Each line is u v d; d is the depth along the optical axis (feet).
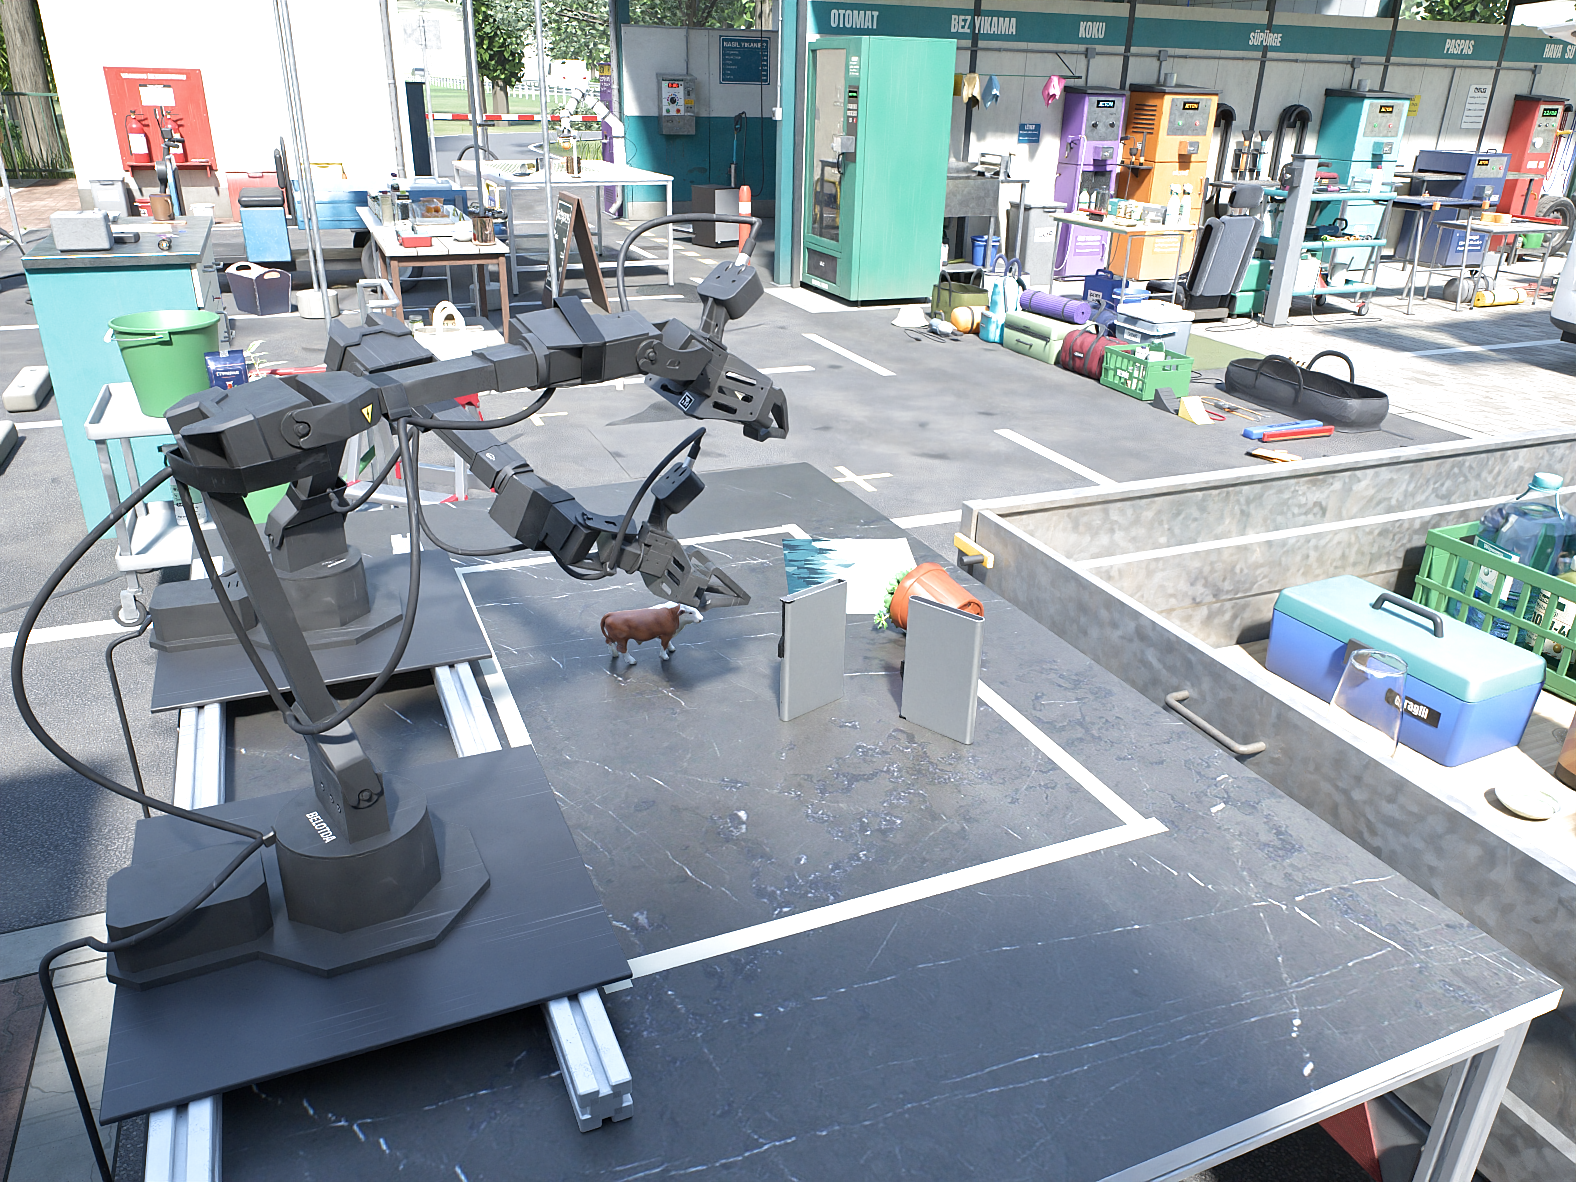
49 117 55.896
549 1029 3.036
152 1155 2.548
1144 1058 3.040
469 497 15.150
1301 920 3.559
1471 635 6.701
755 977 3.280
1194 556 7.321
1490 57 36.719
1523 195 38.395
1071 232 31.800
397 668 4.594
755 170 45.009
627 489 7.092
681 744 4.410
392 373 2.934
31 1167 5.855
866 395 20.503
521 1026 3.091
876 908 3.563
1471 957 3.424
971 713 4.399
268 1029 2.862
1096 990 3.264
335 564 4.854
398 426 2.843
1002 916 3.544
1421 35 35.350
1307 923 3.547
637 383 20.913
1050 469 16.823
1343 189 28.659
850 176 27.123
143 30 38.747
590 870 3.702
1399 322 28.192
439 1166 2.692
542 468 16.323
